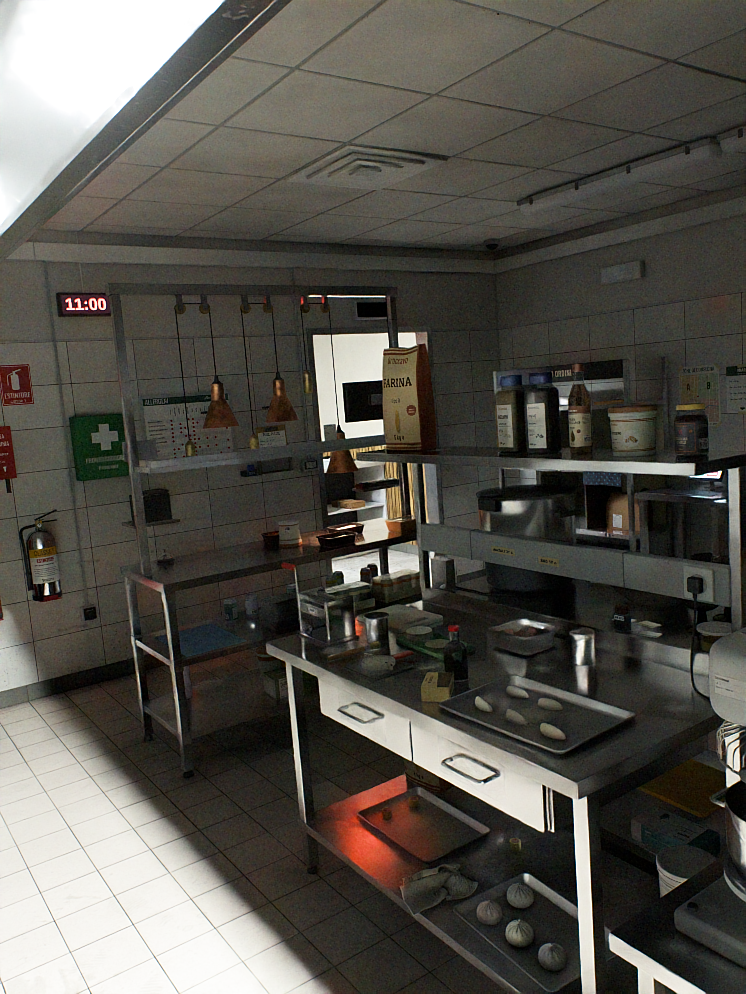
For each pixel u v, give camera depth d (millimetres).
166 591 3514
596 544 5985
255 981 2327
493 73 2839
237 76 2693
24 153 1624
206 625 4125
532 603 2839
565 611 2711
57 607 4839
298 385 5696
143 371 5054
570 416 2203
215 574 3642
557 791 1752
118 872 2931
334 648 2601
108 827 3254
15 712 4613
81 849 3105
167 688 4814
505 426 2397
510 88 2997
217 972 2376
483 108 3193
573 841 2555
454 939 2145
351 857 2561
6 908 2767
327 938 2487
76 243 4782
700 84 3110
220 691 4130
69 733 4248
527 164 4071
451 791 2929
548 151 3867
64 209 4252
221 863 2938
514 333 6610
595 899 1718
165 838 3138
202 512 5337
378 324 6063
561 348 6225
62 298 4712
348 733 3978
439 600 3023
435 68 2754
